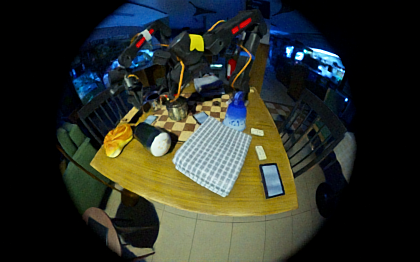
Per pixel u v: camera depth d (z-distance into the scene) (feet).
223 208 0.633
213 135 0.871
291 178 0.724
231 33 0.703
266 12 2.067
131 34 8.528
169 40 1.324
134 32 8.830
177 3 5.576
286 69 8.632
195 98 1.778
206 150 0.753
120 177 0.764
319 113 1.103
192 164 0.676
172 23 13.064
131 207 2.239
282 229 1.646
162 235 1.789
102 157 0.905
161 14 7.696
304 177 2.675
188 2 5.700
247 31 0.882
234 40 21.590
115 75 0.905
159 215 2.219
